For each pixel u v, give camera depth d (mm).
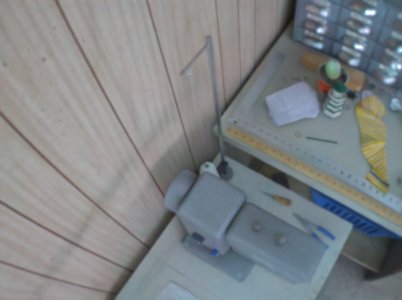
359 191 862
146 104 677
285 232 683
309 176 904
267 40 1131
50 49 397
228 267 891
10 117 389
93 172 624
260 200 1035
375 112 928
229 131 996
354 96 1006
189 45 706
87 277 792
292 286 895
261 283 912
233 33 865
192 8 640
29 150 449
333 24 975
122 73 561
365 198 844
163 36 608
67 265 682
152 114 716
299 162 922
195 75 799
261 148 957
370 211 830
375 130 941
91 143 578
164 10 568
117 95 579
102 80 524
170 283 943
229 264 895
